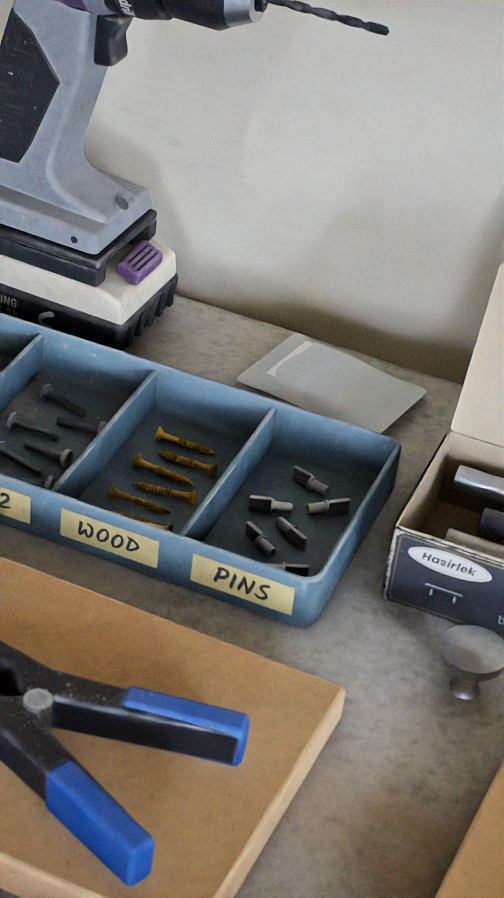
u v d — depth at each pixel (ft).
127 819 2.242
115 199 3.212
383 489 2.940
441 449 2.911
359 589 2.834
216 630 2.726
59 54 3.028
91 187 3.213
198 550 2.735
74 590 2.673
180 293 3.584
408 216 3.289
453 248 3.286
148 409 3.115
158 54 3.322
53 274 3.215
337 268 3.407
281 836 2.417
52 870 2.255
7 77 3.094
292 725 2.496
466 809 2.488
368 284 3.398
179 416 3.128
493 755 2.575
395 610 2.802
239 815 2.356
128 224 3.227
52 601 2.649
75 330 3.241
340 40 3.162
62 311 3.234
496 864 2.333
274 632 2.735
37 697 2.389
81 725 2.422
